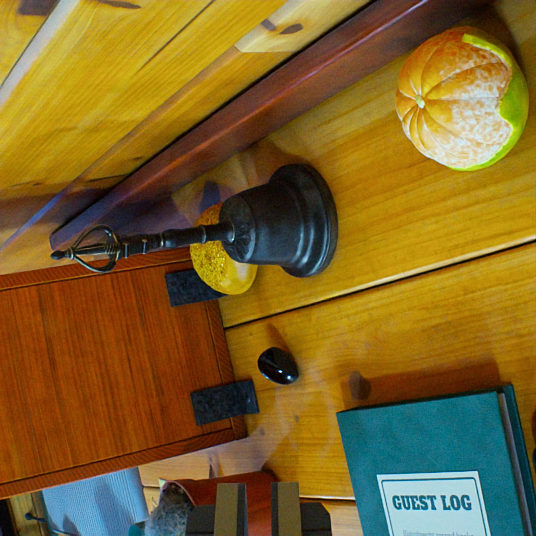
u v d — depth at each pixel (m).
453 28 0.463
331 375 0.662
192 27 0.478
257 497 0.723
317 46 0.536
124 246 0.579
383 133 0.574
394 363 0.598
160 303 0.763
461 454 0.523
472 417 0.511
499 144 0.449
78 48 0.468
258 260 0.630
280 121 0.648
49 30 0.438
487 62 0.434
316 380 0.679
